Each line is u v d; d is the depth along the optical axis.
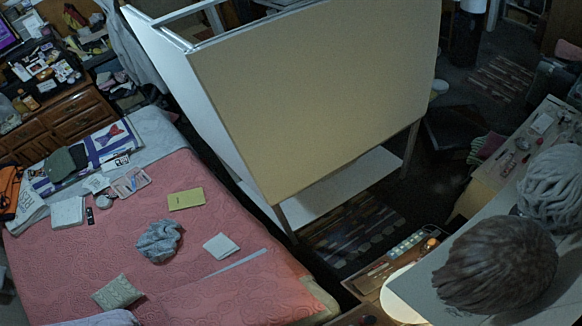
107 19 2.077
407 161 1.990
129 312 1.265
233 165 1.430
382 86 1.216
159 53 1.037
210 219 1.685
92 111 2.776
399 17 0.996
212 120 1.043
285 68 0.906
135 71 2.463
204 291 1.229
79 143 2.272
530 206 0.473
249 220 1.634
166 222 1.682
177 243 1.608
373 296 1.174
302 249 2.003
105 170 2.049
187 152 2.066
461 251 0.418
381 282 1.170
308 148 1.240
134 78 2.537
